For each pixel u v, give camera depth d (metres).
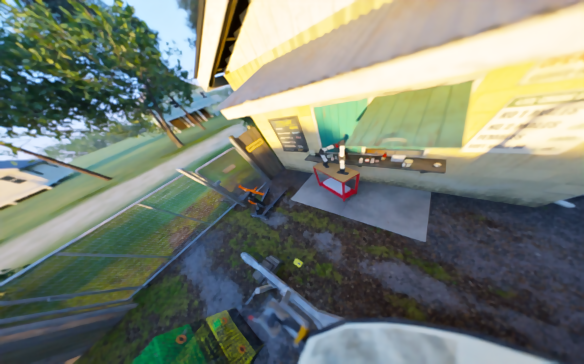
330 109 1.749
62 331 1.632
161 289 2.278
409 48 0.495
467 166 1.600
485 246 1.538
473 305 1.261
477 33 0.390
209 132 13.201
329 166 2.297
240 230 2.755
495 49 0.413
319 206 2.639
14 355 1.421
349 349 0.766
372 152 2.156
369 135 1.106
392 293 1.469
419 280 1.485
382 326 0.794
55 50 5.071
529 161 1.298
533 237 1.483
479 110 1.147
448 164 1.686
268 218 2.782
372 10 0.926
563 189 1.375
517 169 1.401
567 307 1.121
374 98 1.397
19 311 2.703
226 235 2.762
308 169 3.432
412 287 1.460
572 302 1.131
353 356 0.744
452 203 1.984
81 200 7.928
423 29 0.530
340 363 0.739
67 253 1.579
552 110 0.972
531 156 1.260
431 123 0.941
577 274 1.226
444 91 1.075
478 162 1.508
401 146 0.925
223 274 2.166
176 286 2.242
